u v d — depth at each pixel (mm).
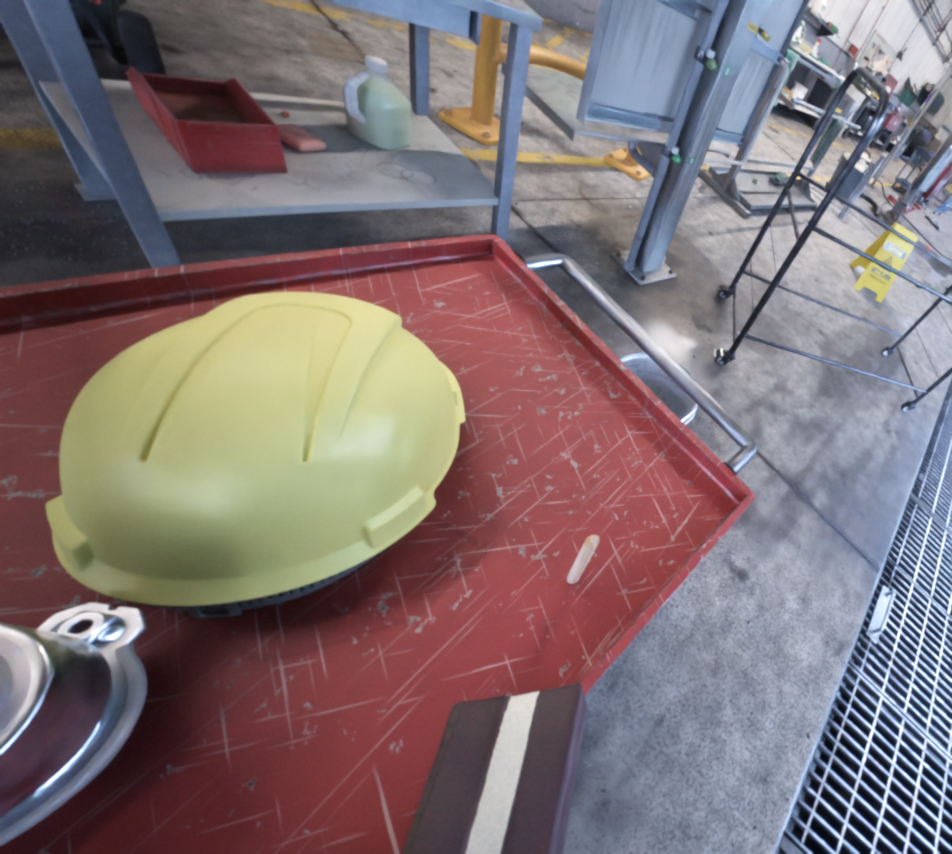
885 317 3132
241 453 228
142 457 206
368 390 285
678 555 478
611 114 1210
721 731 926
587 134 1213
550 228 1649
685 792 821
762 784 904
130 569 219
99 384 211
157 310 334
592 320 1477
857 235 4092
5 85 832
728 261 2307
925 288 1645
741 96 1597
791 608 1220
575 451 485
